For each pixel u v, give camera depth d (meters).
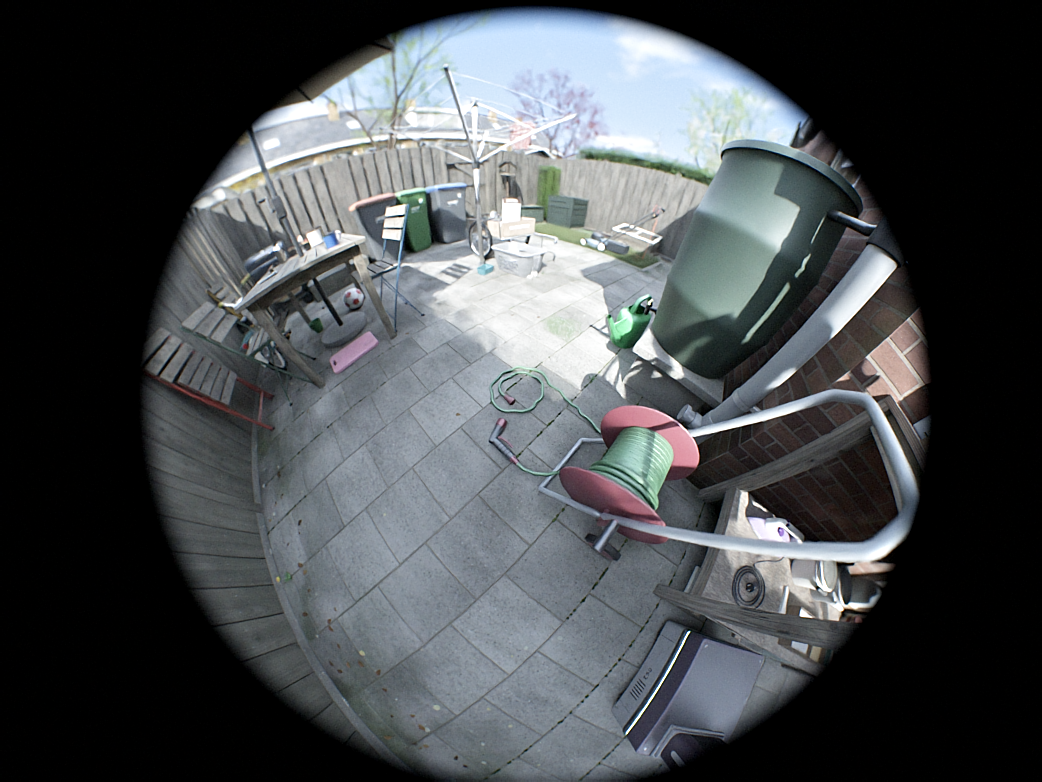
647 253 3.188
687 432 0.458
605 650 0.426
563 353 1.278
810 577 0.247
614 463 0.492
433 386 1.069
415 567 0.574
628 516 0.435
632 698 0.251
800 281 0.296
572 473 0.504
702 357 0.710
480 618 0.495
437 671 0.340
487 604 0.529
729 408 0.538
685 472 0.535
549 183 3.538
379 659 0.317
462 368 1.156
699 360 0.729
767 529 0.424
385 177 1.742
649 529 0.336
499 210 3.675
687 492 0.799
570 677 0.363
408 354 1.206
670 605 0.510
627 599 0.545
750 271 0.385
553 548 0.669
